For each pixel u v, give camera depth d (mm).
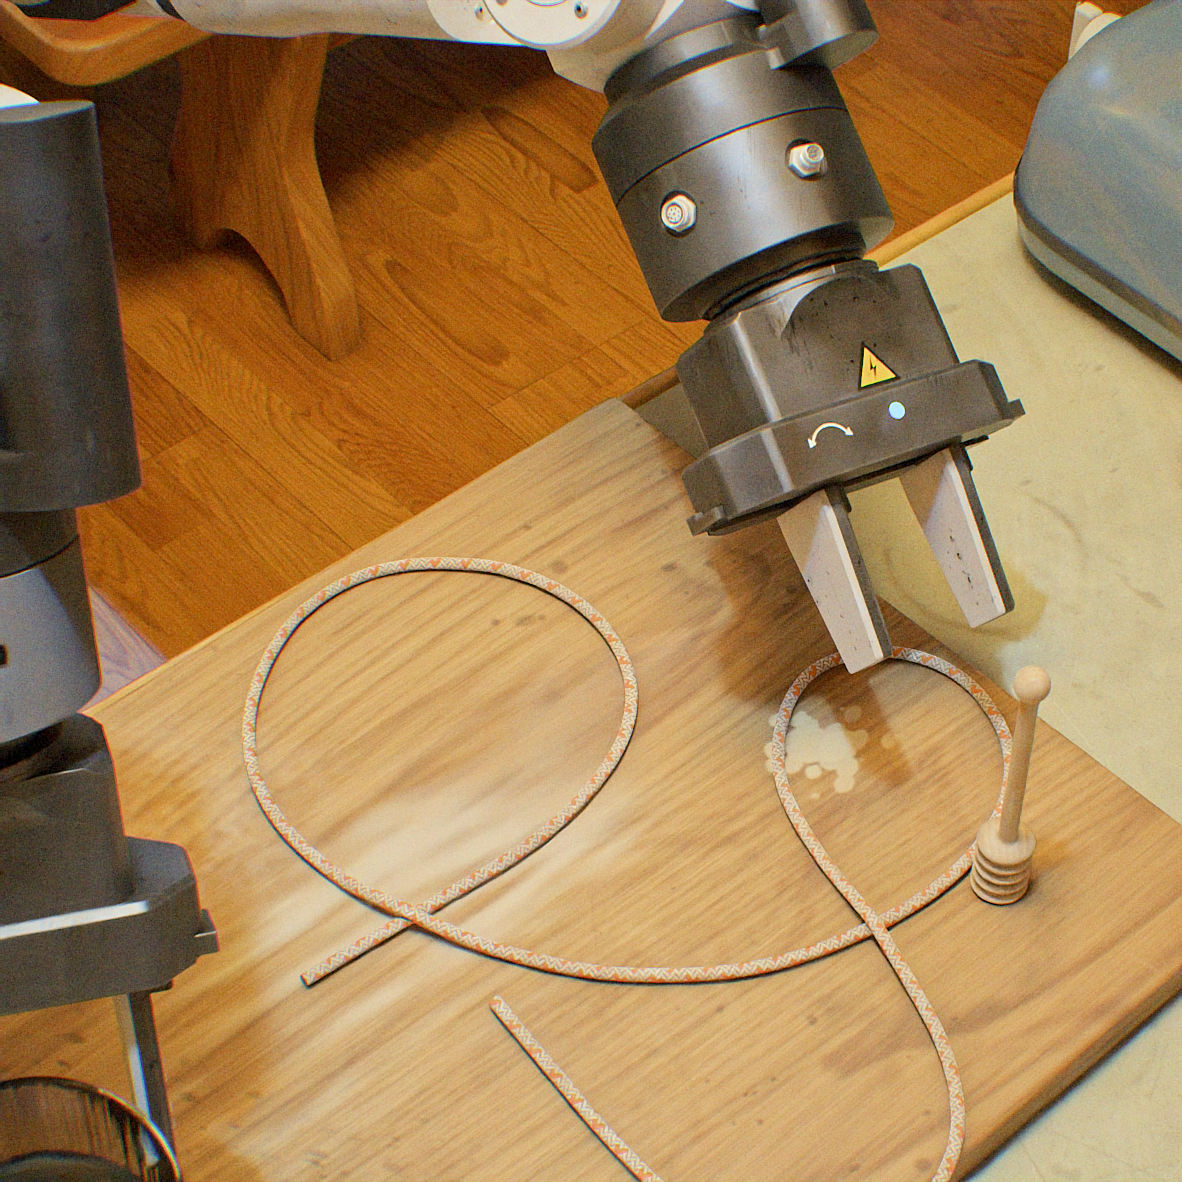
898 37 2897
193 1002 928
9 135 630
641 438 1121
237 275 2589
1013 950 962
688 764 1009
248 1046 917
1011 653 1081
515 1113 906
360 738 1009
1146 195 1146
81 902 712
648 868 977
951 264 1236
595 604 1059
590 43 930
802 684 1031
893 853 987
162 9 1072
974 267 1235
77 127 639
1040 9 2947
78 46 2082
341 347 2508
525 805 993
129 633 2283
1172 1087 951
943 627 1089
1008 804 944
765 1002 942
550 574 1069
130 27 2098
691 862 980
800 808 999
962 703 1036
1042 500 1139
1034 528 1128
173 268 2591
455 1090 911
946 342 962
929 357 958
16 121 629
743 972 944
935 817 999
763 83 932
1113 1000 950
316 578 1061
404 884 966
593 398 2501
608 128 948
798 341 937
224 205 2519
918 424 946
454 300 2580
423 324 2556
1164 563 1119
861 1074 924
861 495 1135
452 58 2832
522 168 2716
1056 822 1001
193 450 2430
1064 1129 937
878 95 2827
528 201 2682
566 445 1116
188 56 2423
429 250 2626
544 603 1058
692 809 996
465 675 1032
